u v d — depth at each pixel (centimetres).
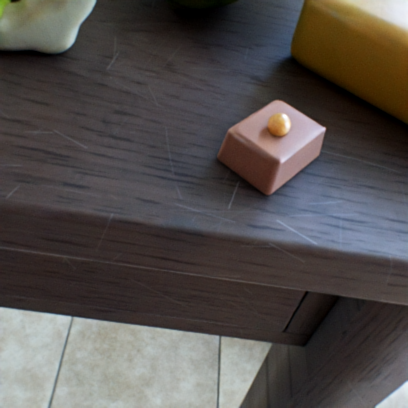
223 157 15.7
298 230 14.5
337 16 18.2
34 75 17.2
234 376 93.3
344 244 14.4
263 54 20.8
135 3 21.9
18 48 17.6
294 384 27.8
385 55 17.8
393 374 25.1
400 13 18.2
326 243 14.3
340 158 17.0
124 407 86.2
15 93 16.4
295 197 15.4
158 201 14.3
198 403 88.8
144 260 14.8
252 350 97.5
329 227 14.8
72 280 22.7
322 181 16.1
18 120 15.6
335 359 24.2
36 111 16.0
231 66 19.8
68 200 13.8
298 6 24.5
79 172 14.5
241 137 15.0
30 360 88.8
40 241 14.4
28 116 15.8
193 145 16.2
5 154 14.5
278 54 21.0
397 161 17.5
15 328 92.3
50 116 16.0
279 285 15.4
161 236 13.9
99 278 22.5
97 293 23.4
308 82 20.0
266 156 14.6
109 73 18.1
